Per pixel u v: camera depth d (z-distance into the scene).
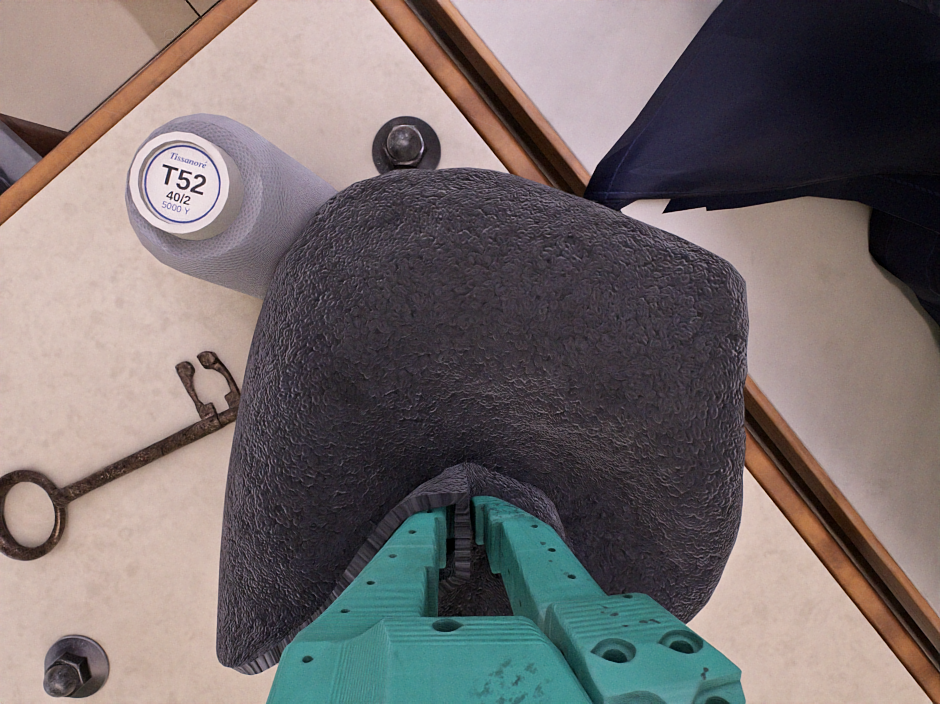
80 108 1.005
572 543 0.178
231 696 0.286
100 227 0.273
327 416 0.168
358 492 0.177
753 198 0.269
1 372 0.277
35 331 0.276
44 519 0.281
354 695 0.086
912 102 0.215
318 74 0.268
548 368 0.162
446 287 0.163
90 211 0.272
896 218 0.259
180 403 0.277
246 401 0.182
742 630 0.282
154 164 0.159
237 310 0.275
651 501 0.166
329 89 0.268
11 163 0.567
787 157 0.244
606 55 0.266
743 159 0.249
